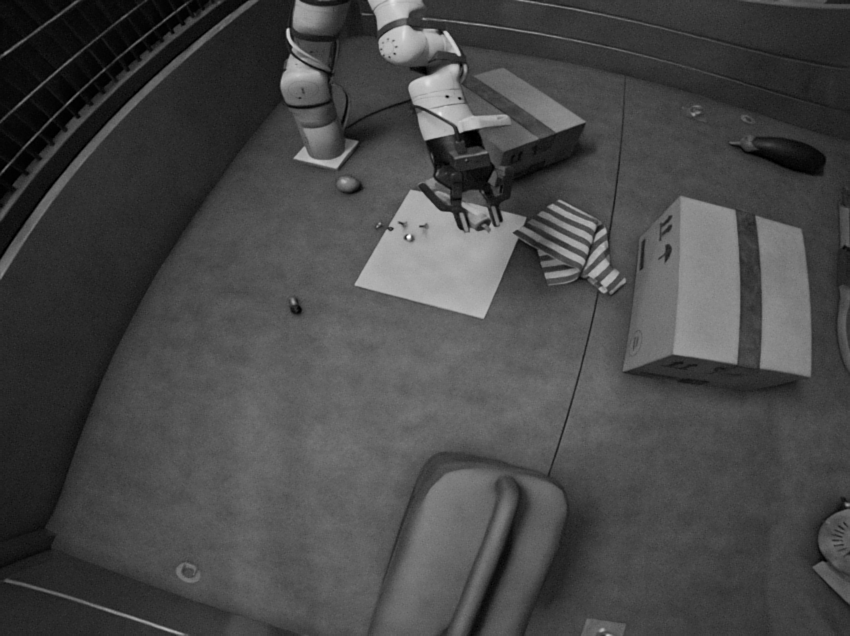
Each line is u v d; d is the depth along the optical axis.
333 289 1.004
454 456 0.691
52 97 0.650
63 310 0.753
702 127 1.226
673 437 0.867
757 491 0.806
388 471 0.850
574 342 0.954
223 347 0.951
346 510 0.817
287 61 0.855
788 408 0.881
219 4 0.821
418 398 0.909
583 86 1.284
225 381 0.921
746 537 0.765
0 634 0.550
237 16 0.863
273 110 1.237
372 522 0.808
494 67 1.315
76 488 0.810
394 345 0.954
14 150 0.626
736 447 0.851
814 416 0.869
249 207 1.094
